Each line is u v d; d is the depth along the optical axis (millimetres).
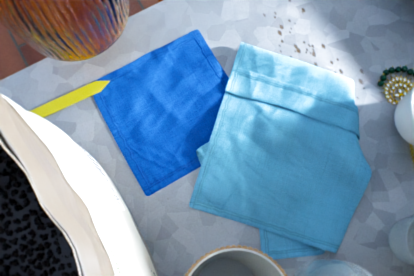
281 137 507
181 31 545
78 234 208
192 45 541
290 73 532
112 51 536
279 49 546
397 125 508
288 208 499
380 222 506
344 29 557
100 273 209
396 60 551
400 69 540
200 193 501
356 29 557
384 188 515
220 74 535
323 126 511
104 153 508
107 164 506
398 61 551
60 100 516
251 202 499
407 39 558
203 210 498
